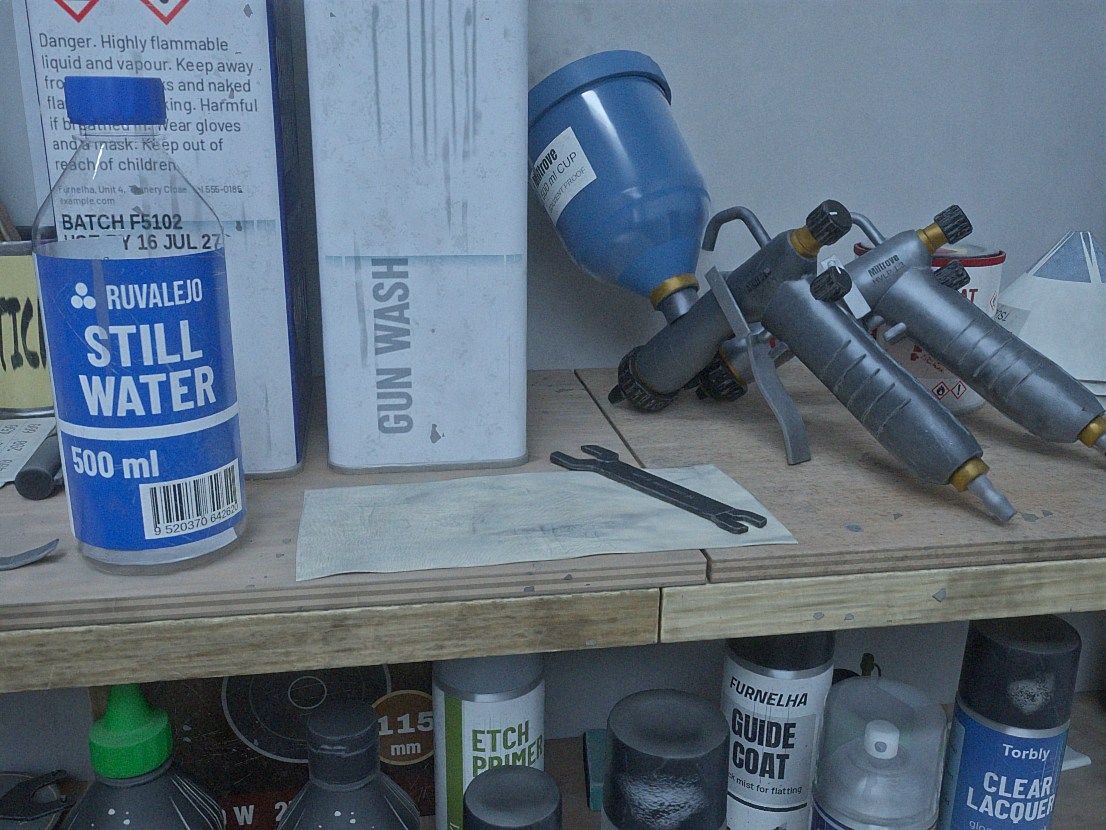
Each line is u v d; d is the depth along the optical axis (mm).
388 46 465
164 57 449
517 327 516
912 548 447
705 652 828
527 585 421
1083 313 659
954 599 458
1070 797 765
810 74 703
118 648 398
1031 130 742
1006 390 550
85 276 368
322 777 470
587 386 691
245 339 492
